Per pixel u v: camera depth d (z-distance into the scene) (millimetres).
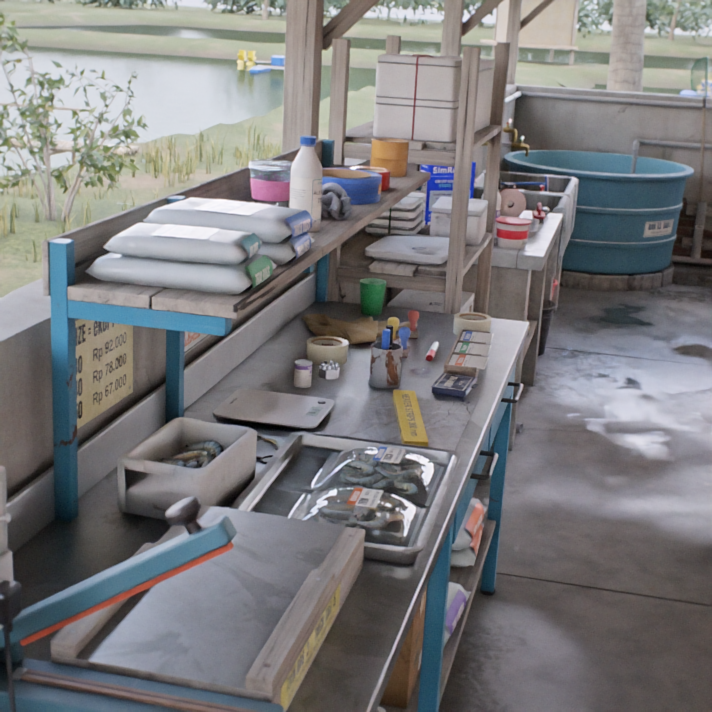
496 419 3101
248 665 1502
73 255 1926
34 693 1429
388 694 2634
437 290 3634
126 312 1904
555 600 3689
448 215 4052
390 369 2810
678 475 4752
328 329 3203
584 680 3256
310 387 2807
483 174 7037
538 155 8672
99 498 2135
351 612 1785
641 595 3758
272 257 2126
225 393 2732
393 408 2684
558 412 5421
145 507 2062
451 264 3594
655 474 4749
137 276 1922
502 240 4768
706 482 4695
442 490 2175
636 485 4627
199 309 1871
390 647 1694
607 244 7779
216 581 1712
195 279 1908
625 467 4805
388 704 2640
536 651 3390
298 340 3186
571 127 8828
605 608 3656
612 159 8741
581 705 3137
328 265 3589
